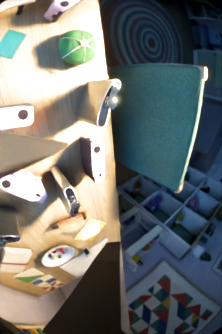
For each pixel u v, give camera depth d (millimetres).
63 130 308
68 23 186
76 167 376
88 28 213
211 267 1026
